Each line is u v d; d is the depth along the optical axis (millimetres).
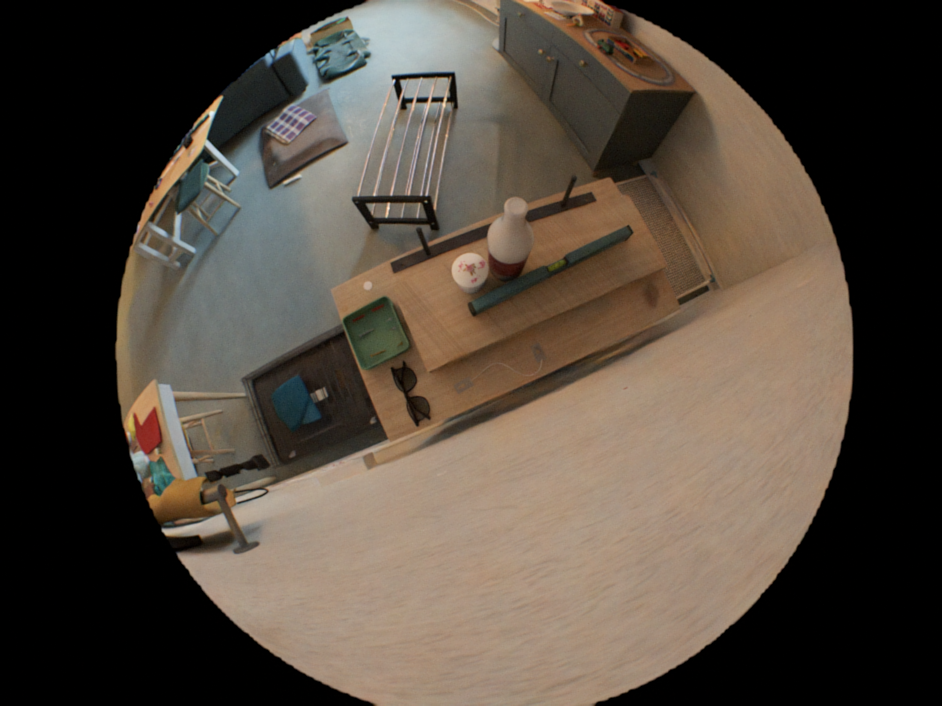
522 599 104
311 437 1523
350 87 1837
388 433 803
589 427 322
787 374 161
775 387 158
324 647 91
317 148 1737
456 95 1678
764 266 1223
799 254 933
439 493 319
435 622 105
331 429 1625
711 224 1479
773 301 420
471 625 97
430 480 400
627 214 811
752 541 67
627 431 251
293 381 1523
